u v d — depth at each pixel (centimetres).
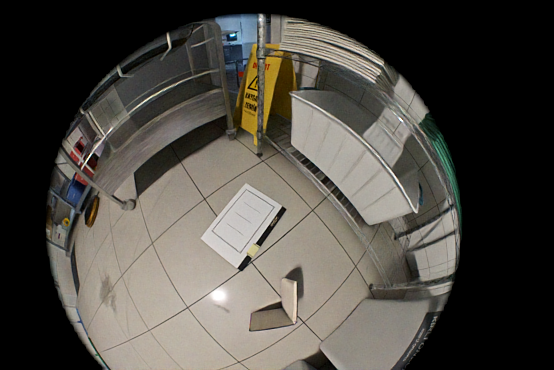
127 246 53.7
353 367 14.7
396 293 42.4
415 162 22.7
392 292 43.2
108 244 53.6
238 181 62.7
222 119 80.0
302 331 42.9
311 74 35.7
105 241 54.2
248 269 51.5
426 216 26.1
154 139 39.9
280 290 48.9
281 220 57.0
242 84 46.5
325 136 32.2
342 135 26.7
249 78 41.3
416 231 35.9
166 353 36.7
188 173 65.2
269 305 47.2
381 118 26.9
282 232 55.6
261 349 40.8
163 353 36.4
